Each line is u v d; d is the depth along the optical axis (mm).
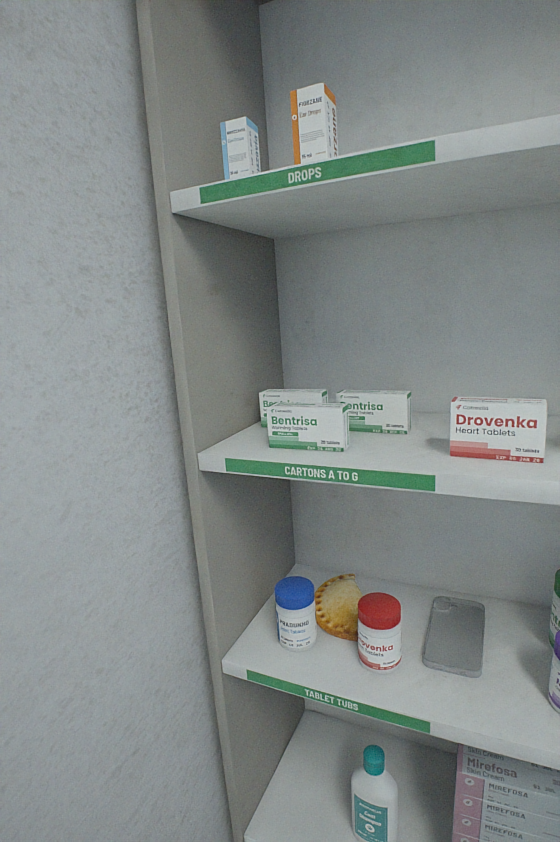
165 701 592
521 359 624
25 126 389
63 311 435
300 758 821
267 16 659
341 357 731
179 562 613
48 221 415
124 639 521
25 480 404
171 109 492
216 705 645
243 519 670
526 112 557
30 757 410
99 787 488
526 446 448
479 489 428
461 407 469
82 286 454
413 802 727
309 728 882
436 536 732
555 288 588
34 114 396
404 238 652
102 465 486
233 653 634
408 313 673
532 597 689
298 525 836
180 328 525
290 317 752
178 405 550
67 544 447
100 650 488
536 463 447
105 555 493
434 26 576
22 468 401
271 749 785
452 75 581
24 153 390
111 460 497
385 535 768
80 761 464
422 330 671
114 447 501
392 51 603
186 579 628
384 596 601
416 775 772
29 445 407
